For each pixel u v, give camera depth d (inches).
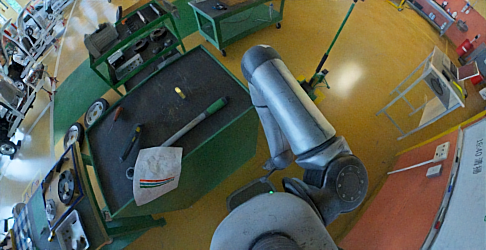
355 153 60.48
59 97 74.67
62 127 65.51
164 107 24.68
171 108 24.59
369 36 90.38
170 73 27.30
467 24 77.25
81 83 77.52
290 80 11.49
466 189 15.82
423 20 121.86
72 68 85.09
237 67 76.16
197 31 88.05
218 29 63.25
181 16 96.06
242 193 46.66
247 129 29.85
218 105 23.73
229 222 8.55
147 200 20.86
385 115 67.06
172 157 21.21
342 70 76.52
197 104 24.78
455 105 30.54
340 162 9.42
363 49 84.19
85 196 24.75
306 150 10.20
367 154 60.20
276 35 85.55
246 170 58.71
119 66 53.61
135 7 99.34
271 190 46.93
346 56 80.74
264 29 87.65
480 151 16.14
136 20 45.69
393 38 92.99
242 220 8.29
